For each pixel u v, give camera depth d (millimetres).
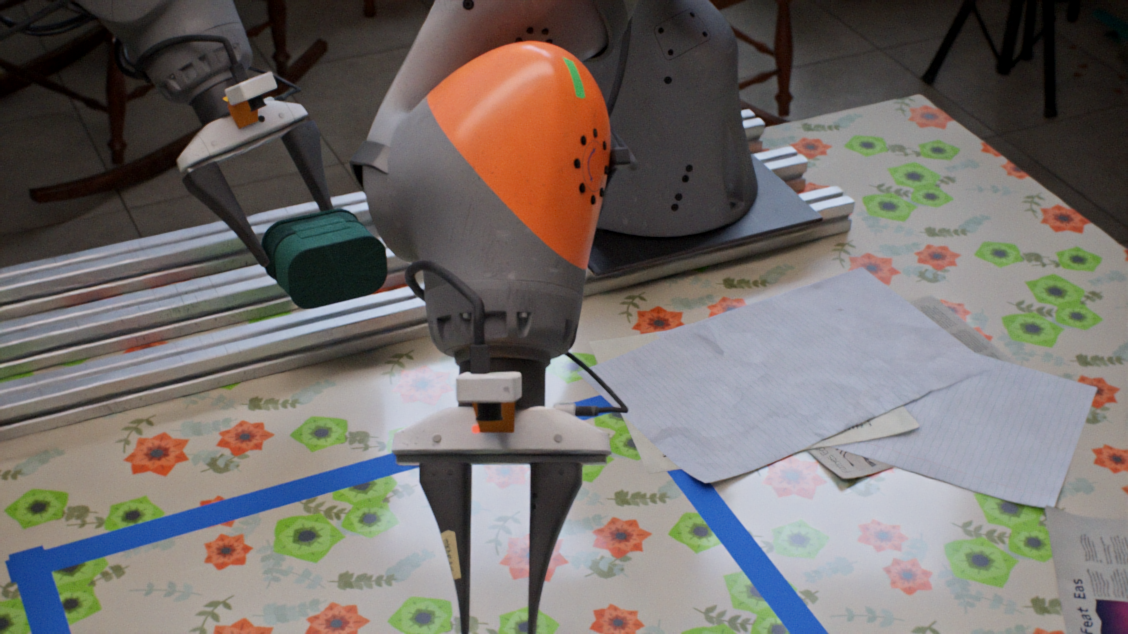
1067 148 3543
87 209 3256
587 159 1070
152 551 1473
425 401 1654
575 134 1060
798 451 1605
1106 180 3437
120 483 1545
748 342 1743
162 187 3329
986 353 1740
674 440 1611
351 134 3521
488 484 1555
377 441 1602
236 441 1598
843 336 1754
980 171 2048
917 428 1635
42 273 1749
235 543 1483
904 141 2104
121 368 1630
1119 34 3864
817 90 3731
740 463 1585
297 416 1630
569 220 1059
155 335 1717
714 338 1748
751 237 1834
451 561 1051
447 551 1052
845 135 2113
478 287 1042
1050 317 1797
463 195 1047
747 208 1866
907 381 1692
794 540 1503
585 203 1071
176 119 3556
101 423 1615
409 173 1070
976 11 3647
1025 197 2000
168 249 1792
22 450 1580
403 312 1711
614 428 1627
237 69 1555
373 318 1699
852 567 1477
